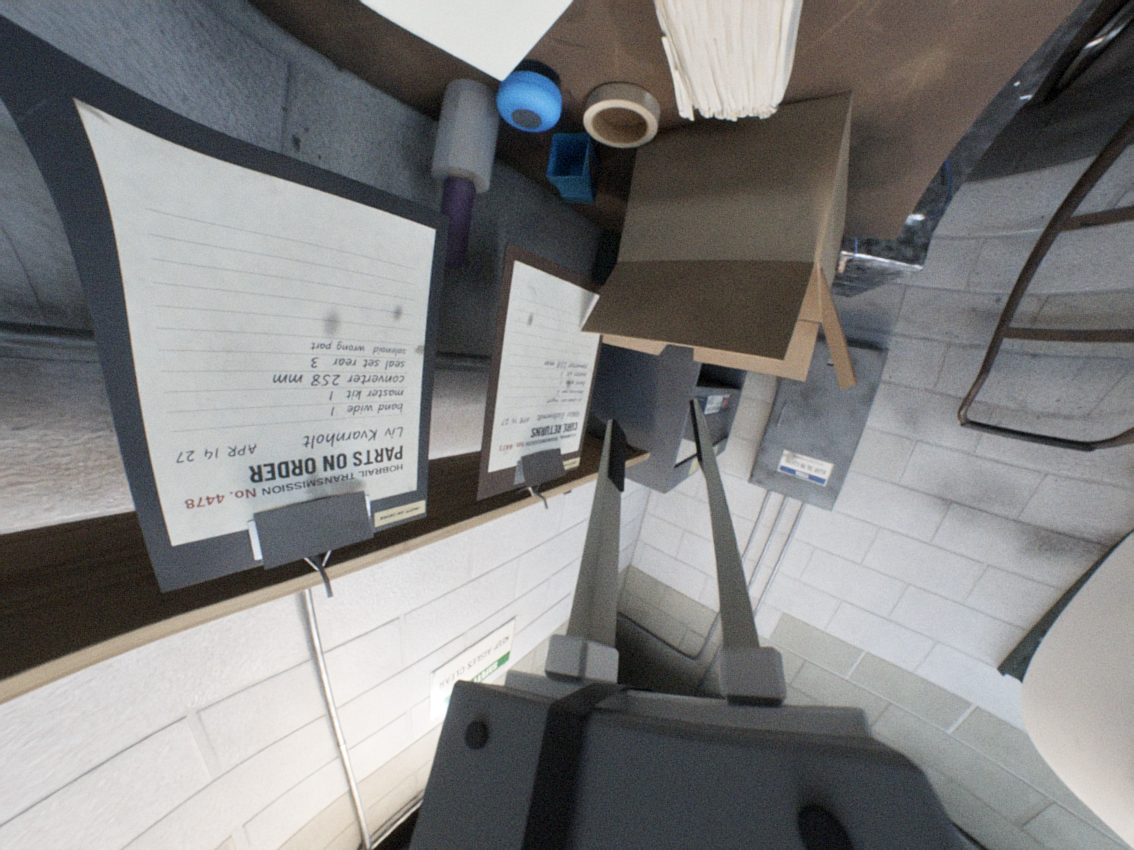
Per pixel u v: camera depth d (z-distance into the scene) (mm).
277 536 230
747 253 365
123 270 136
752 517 1545
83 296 255
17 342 211
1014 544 914
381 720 752
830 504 1228
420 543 382
